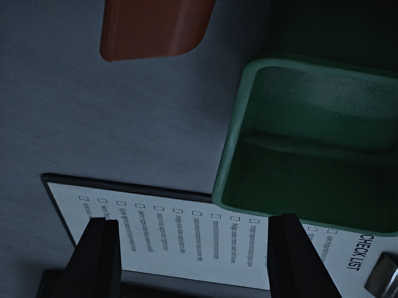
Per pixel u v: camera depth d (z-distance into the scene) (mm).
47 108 584
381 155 563
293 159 567
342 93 498
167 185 677
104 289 123
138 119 579
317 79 488
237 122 447
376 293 804
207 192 677
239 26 459
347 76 389
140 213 731
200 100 541
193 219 724
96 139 618
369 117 519
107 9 358
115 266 133
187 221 731
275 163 566
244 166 565
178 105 551
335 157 568
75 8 467
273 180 563
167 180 667
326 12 402
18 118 606
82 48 505
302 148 567
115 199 710
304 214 559
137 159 639
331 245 731
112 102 562
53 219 794
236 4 441
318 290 118
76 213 756
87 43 499
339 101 507
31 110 591
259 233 731
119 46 381
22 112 596
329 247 736
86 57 514
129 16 358
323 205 561
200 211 705
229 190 558
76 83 545
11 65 537
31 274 981
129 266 878
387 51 396
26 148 653
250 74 401
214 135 583
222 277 863
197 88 527
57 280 944
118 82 536
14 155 669
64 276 123
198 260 824
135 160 642
